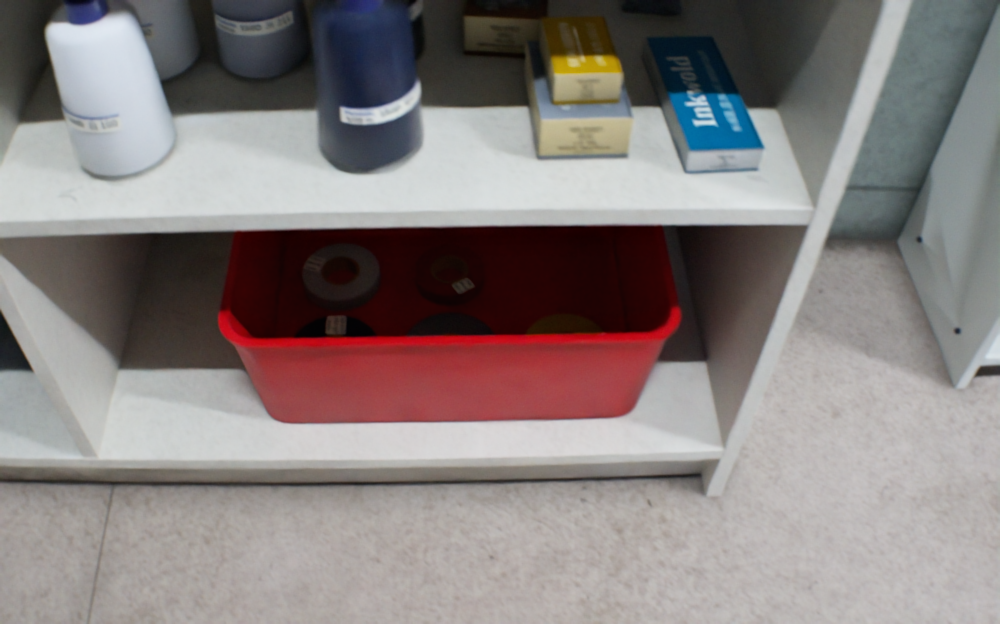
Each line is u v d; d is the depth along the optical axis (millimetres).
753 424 1146
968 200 1138
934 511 1070
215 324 1098
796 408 1162
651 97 819
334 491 1078
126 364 1059
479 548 1038
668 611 994
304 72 832
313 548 1032
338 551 1031
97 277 989
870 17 614
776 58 811
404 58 688
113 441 994
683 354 1086
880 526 1059
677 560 1032
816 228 752
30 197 729
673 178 754
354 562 1023
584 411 1010
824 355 1215
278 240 1127
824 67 703
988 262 1095
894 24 603
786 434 1138
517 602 999
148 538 1031
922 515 1067
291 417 1000
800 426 1145
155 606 981
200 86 819
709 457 1016
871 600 1000
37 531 1029
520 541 1044
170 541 1030
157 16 768
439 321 1078
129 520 1044
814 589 1010
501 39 835
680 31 886
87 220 717
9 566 999
